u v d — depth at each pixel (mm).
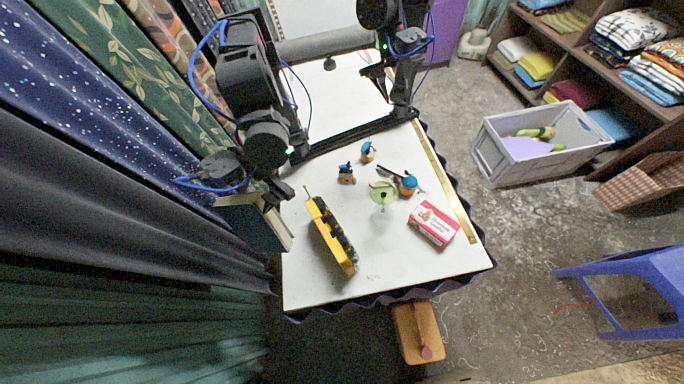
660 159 1299
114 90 443
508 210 1470
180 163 585
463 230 644
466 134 1832
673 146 1280
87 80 388
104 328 519
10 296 394
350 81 1067
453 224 608
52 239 311
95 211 355
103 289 539
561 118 1547
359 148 849
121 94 458
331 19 1114
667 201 1378
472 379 924
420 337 930
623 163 1361
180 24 687
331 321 1271
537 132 1594
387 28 436
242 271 757
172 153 557
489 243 1380
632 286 1183
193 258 542
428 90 2159
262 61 319
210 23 904
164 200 489
